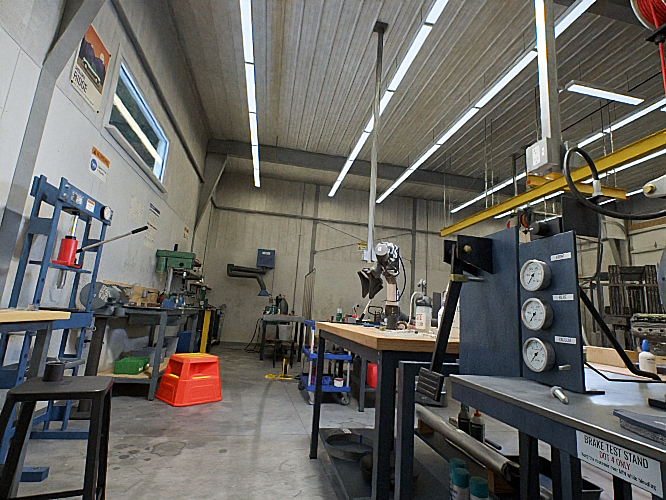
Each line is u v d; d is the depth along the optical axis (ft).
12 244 7.159
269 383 14.905
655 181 1.981
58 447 7.221
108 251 11.463
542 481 5.837
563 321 2.286
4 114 6.637
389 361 3.765
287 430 9.219
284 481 6.459
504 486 5.383
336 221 32.102
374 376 12.057
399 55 15.936
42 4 7.336
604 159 12.657
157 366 11.263
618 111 18.849
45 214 8.127
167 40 14.814
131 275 13.588
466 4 13.146
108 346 12.207
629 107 18.451
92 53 9.326
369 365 12.450
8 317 4.404
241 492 5.970
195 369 11.628
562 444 1.552
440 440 7.540
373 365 12.362
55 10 7.751
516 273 2.770
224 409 10.700
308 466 7.157
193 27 15.146
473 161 25.843
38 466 5.973
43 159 7.860
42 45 7.464
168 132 16.088
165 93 15.260
